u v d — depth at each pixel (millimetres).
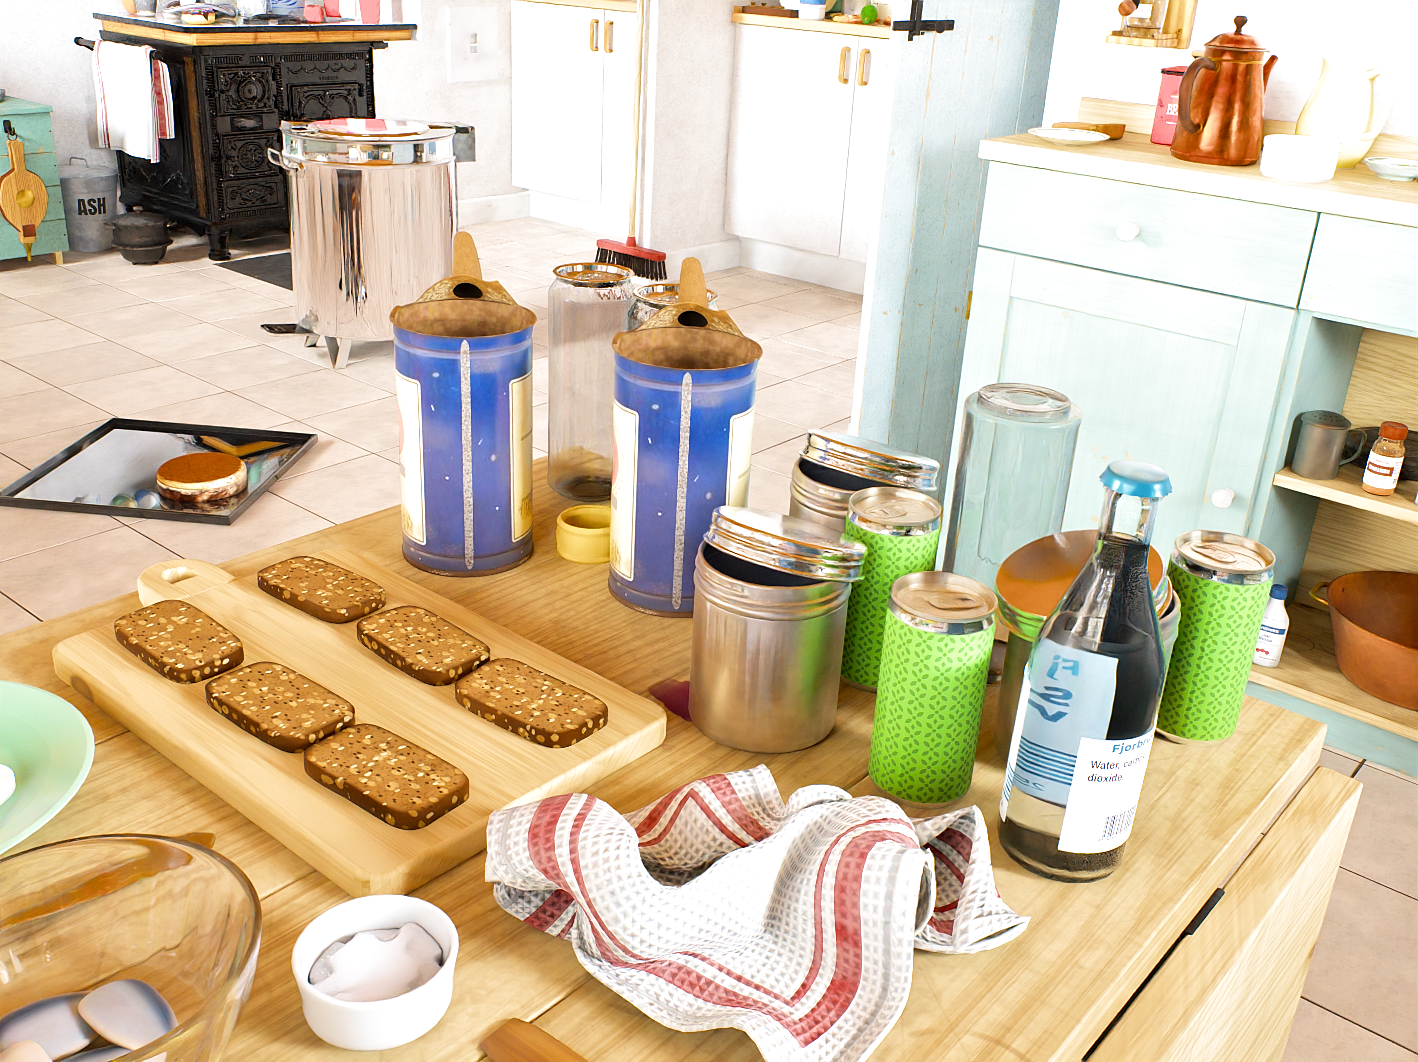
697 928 550
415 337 835
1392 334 2188
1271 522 2132
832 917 564
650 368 795
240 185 4696
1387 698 2082
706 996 547
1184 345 2080
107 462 2958
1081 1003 561
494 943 576
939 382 2667
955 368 2694
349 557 876
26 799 634
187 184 4700
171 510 2741
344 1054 516
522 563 918
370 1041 508
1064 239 2151
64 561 2526
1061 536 723
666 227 4721
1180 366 2094
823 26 4423
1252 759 741
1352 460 2043
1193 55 2193
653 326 862
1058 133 2215
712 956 569
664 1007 540
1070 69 2423
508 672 735
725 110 4776
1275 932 691
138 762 684
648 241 4679
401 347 849
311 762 647
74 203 4669
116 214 4817
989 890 583
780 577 767
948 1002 558
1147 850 660
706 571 699
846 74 4440
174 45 4502
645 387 802
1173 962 627
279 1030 525
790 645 692
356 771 642
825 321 4413
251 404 3381
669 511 828
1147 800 699
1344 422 2010
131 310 4104
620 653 813
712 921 552
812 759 718
